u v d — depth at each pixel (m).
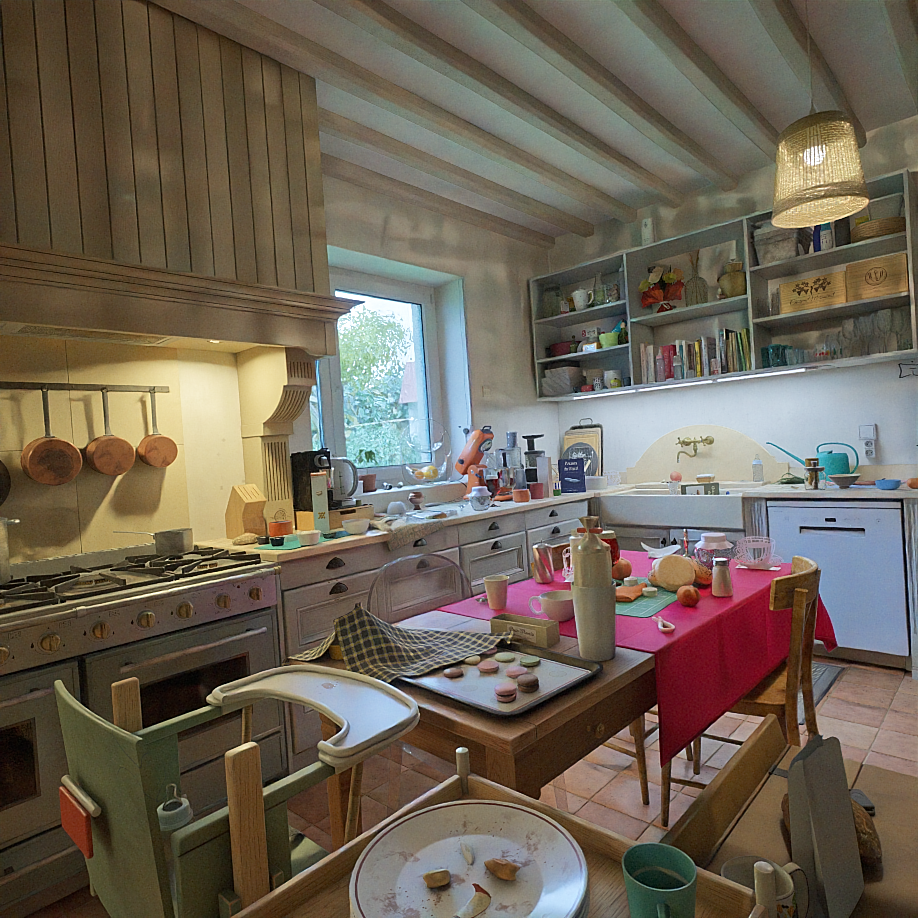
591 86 2.692
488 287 4.353
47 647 1.712
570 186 3.753
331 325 2.613
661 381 4.156
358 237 3.510
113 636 1.853
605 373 4.372
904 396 3.390
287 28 2.303
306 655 1.512
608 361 4.602
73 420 2.407
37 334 2.248
